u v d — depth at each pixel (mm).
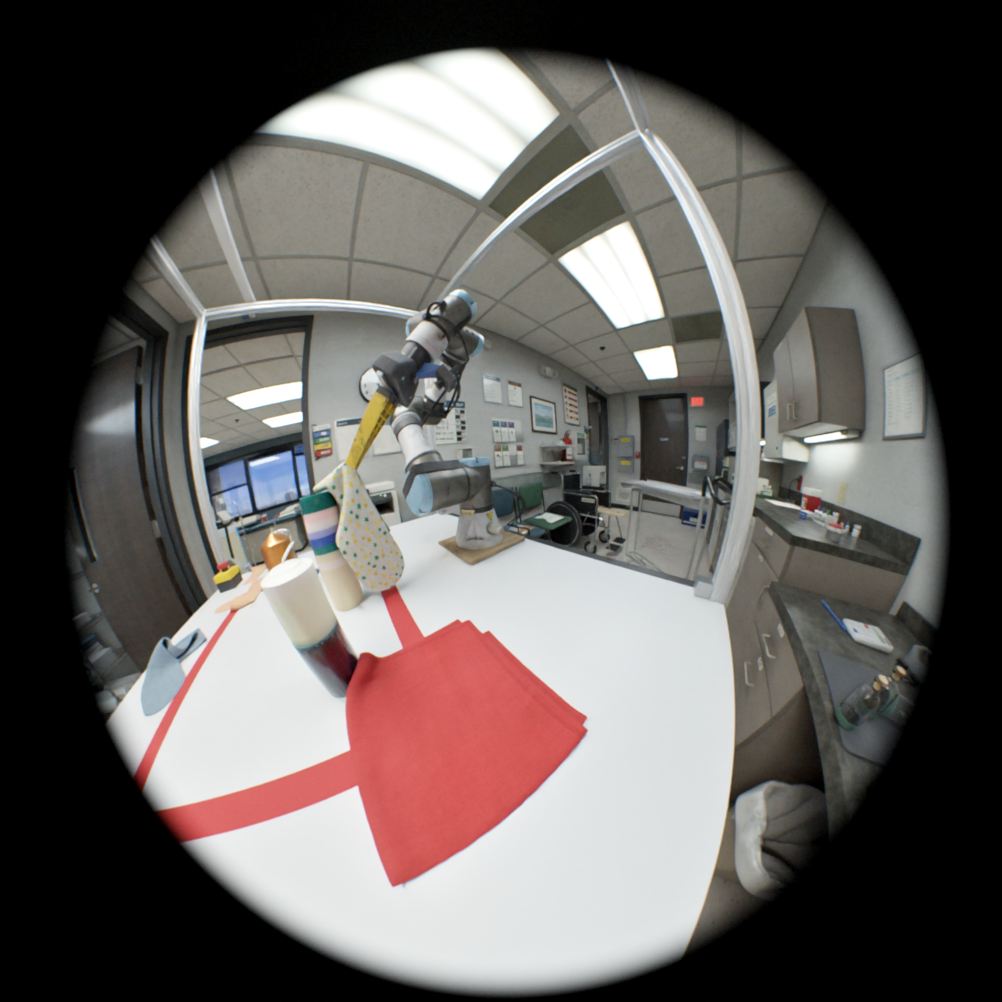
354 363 972
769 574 387
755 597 458
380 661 181
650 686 133
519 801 65
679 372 1987
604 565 373
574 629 232
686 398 2462
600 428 4109
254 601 227
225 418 935
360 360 994
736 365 115
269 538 219
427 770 83
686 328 1105
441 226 424
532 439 2337
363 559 271
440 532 646
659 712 106
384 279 685
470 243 576
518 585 342
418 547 533
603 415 3773
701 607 204
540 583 342
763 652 251
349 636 214
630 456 3662
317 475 996
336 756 71
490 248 313
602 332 1544
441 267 733
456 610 286
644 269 614
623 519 3459
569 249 615
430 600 310
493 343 1705
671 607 226
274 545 219
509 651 210
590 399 4067
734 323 90
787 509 495
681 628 186
